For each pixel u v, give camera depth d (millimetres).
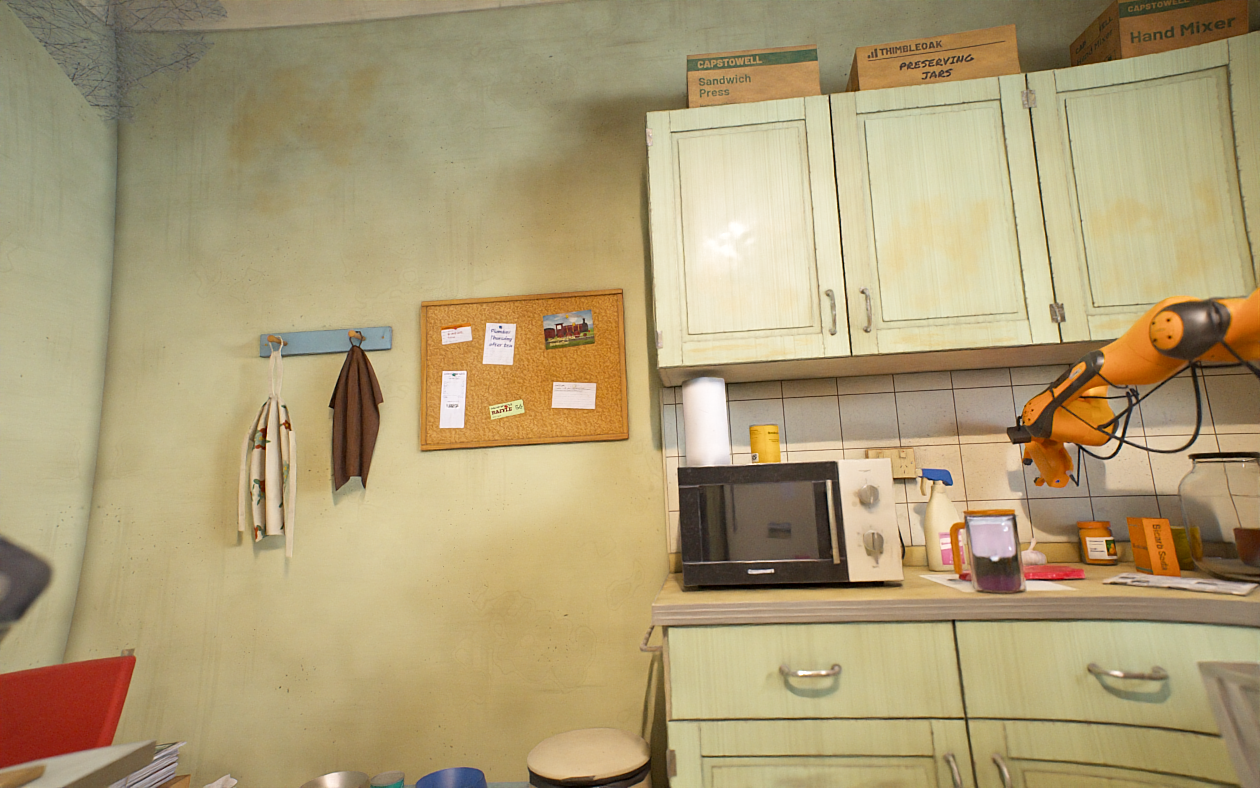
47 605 2081
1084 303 1702
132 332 2274
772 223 1806
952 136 1799
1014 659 1337
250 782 2021
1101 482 1933
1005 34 1863
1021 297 1723
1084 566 1806
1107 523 1826
